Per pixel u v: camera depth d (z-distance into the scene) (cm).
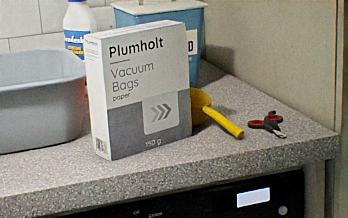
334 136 104.5
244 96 127.6
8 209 89.9
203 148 102.1
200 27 129.0
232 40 143.9
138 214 104.2
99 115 98.2
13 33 144.1
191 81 132.4
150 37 98.2
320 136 104.3
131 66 97.2
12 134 103.2
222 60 151.2
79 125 109.1
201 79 141.5
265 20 127.0
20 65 124.0
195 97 116.1
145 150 102.2
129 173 94.4
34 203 90.9
